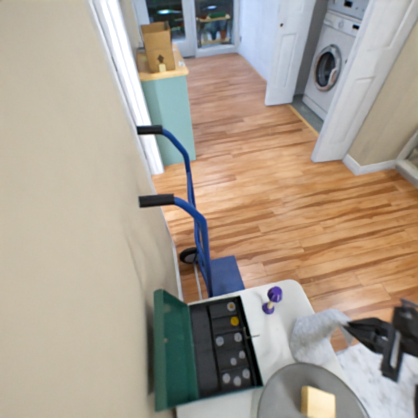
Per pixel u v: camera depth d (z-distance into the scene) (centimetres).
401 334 40.4
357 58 158.4
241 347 64.5
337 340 133.2
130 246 58.5
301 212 194.2
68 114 38.0
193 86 369.8
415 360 72.3
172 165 244.7
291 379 64.0
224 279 160.0
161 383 46.1
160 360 48.7
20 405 18.0
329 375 64.0
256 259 169.0
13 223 21.2
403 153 207.2
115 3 133.4
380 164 214.4
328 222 186.0
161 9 560.4
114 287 42.3
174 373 55.0
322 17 264.5
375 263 161.5
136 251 63.4
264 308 75.1
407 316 38.9
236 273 162.3
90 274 34.1
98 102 56.8
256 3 344.6
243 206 202.3
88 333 30.1
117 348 38.1
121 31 143.6
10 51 26.1
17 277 20.4
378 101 181.0
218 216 196.8
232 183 221.6
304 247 172.9
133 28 343.1
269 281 157.9
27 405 18.7
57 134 32.9
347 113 191.6
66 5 48.2
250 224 189.4
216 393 60.0
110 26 139.9
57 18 41.9
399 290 148.9
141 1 383.8
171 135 80.1
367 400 67.0
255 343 70.1
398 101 165.6
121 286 46.0
